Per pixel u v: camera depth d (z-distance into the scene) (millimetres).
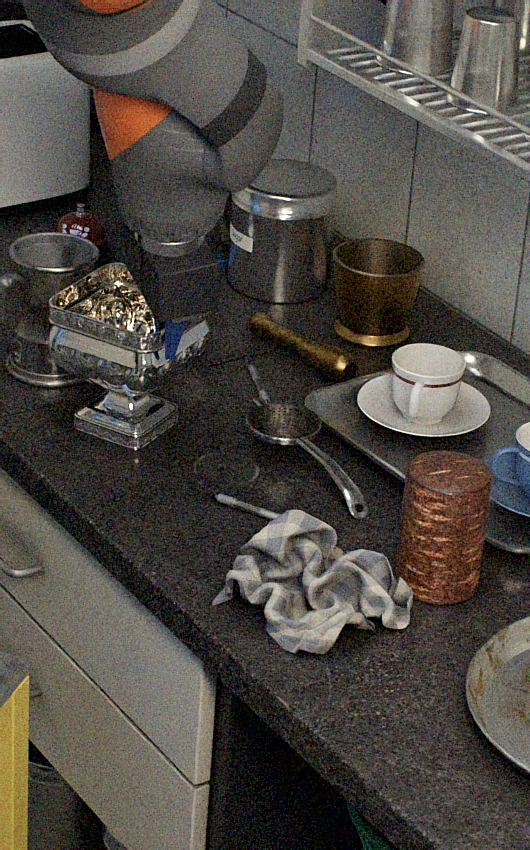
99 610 2052
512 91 1926
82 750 2158
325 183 2408
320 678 1806
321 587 1876
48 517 2101
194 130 1800
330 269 2520
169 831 2033
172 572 1933
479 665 1808
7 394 2203
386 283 2297
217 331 2360
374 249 2378
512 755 1727
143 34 1633
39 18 1634
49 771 2565
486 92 1915
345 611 1842
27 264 2161
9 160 2551
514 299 2355
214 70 1723
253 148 1806
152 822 2060
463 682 1814
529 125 1877
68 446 2118
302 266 2413
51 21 1617
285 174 2422
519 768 1700
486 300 2397
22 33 2625
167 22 1643
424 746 1733
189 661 1920
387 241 2374
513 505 2047
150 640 1975
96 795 2155
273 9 2620
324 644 1825
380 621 1886
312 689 1792
